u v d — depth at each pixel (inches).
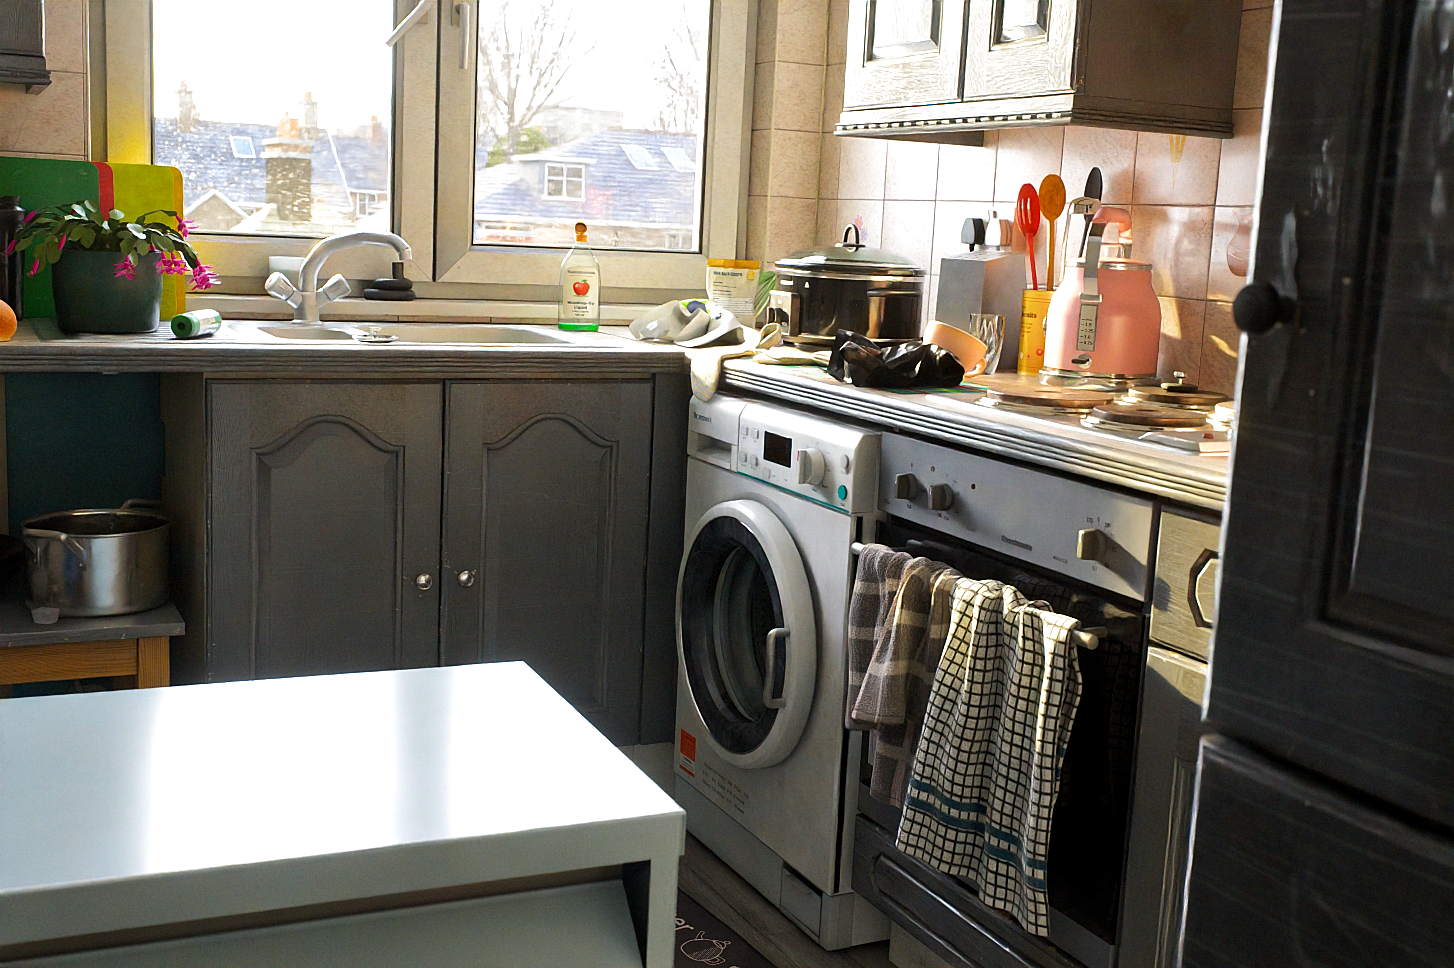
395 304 129.30
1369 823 33.25
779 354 109.40
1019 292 113.82
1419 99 31.53
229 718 61.44
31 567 103.11
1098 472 74.15
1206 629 68.99
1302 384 34.42
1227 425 83.89
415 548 109.37
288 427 104.10
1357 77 32.93
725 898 106.69
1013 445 80.01
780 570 98.27
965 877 85.94
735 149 144.54
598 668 117.60
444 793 54.70
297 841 49.97
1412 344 31.84
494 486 111.45
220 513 103.06
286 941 51.47
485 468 110.72
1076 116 93.23
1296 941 35.02
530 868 52.13
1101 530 74.99
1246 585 36.07
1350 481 33.78
